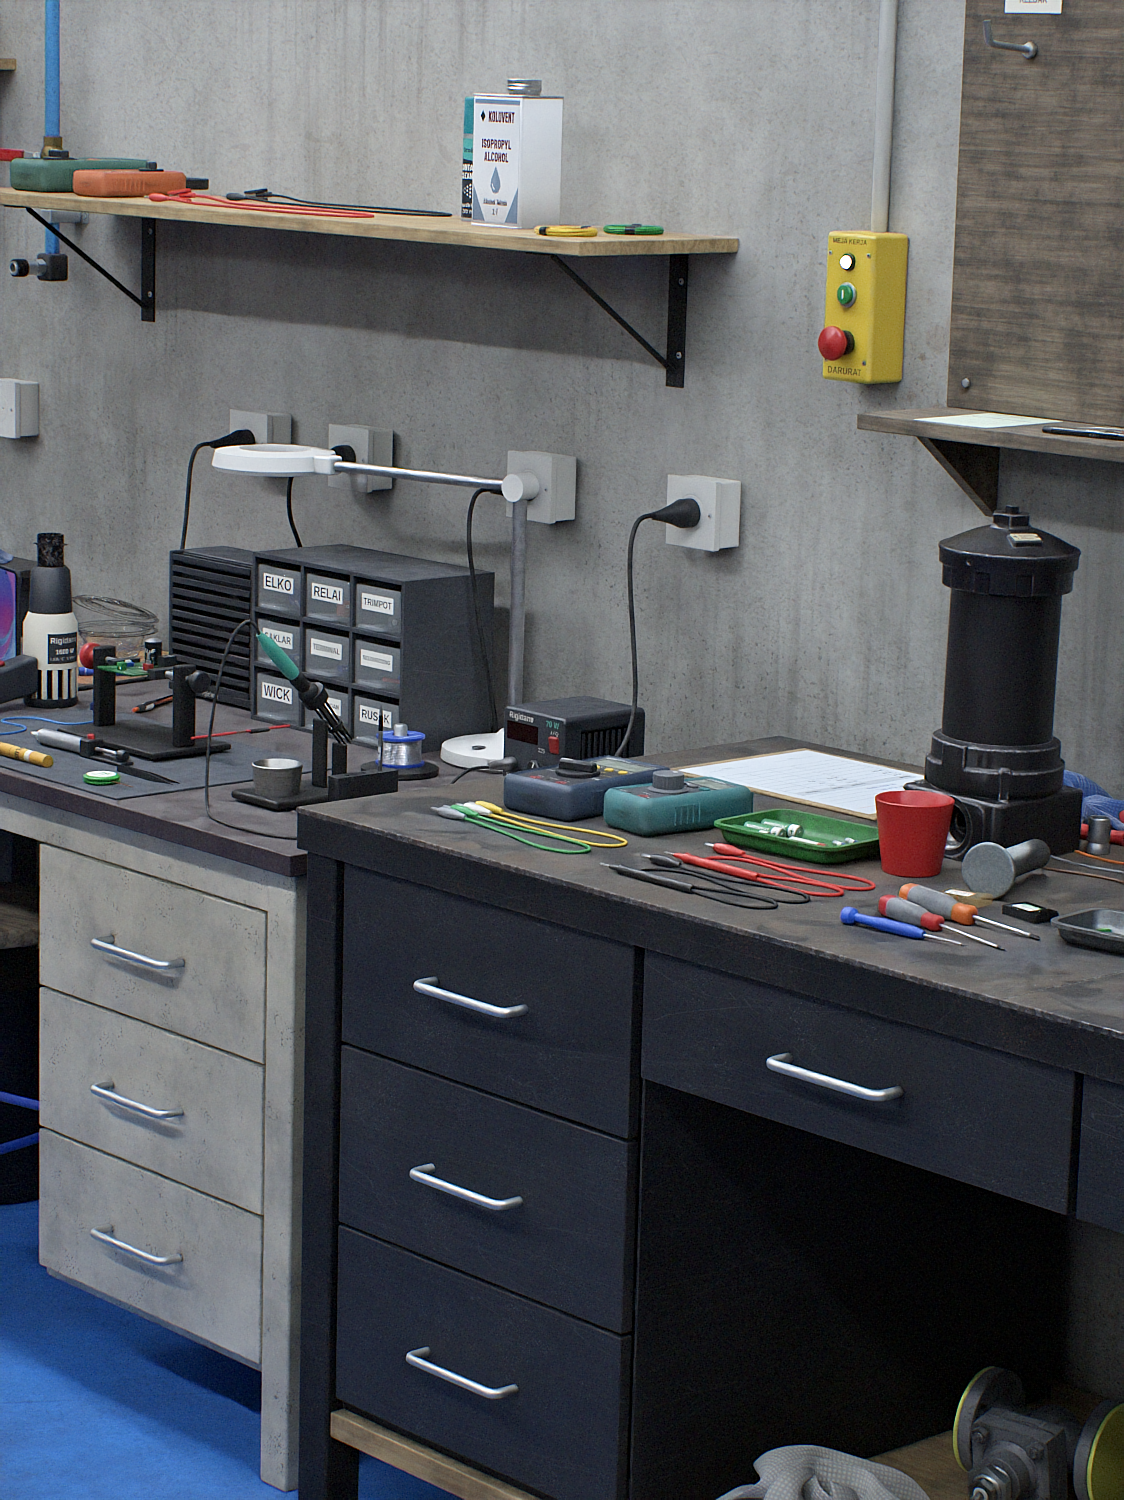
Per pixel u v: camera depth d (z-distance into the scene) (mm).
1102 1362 4176
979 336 4124
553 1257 3731
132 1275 4410
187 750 4538
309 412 5064
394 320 4908
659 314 4529
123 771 4440
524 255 4701
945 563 3748
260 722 4810
